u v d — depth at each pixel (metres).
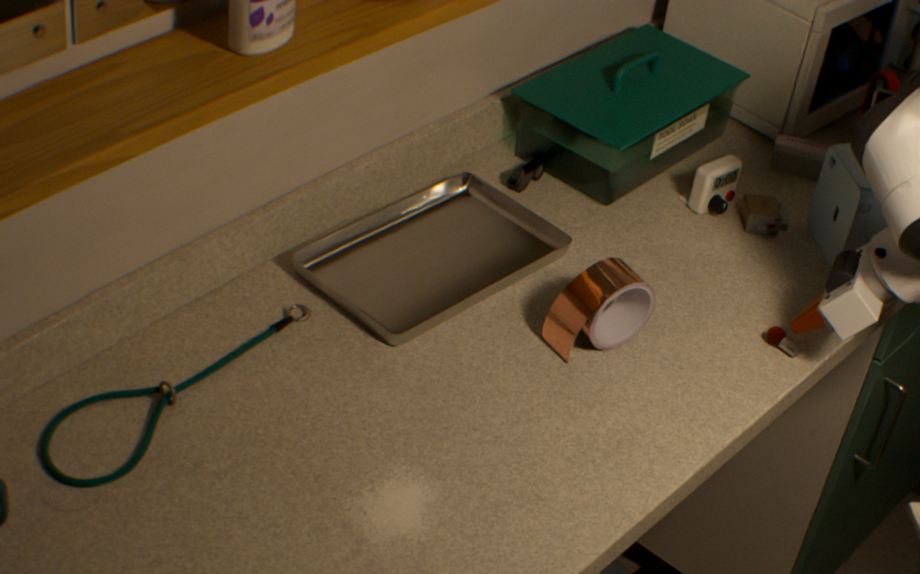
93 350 1.485
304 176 1.655
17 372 1.404
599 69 1.900
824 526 2.280
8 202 1.120
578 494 1.466
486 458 1.482
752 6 1.941
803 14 1.894
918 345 2.143
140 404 1.453
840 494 2.249
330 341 1.572
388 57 1.658
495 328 1.635
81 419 1.423
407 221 1.753
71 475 1.366
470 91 1.836
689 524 2.429
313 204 1.667
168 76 1.282
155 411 1.436
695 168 1.956
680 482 1.505
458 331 1.621
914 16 2.125
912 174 1.450
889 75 2.027
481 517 1.421
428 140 1.788
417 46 1.692
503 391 1.560
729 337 1.695
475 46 1.789
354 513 1.396
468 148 1.872
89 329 1.462
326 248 1.675
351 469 1.438
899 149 1.462
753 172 1.975
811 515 2.240
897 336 2.005
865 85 2.130
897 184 1.458
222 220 1.576
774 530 2.308
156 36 1.334
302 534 1.365
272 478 1.411
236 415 1.465
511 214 1.792
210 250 1.558
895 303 1.822
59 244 1.384
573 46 1.978
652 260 1.781
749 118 2.039
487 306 1.662
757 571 2.380
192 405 1.465
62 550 1.298
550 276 1.723
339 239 1.686
